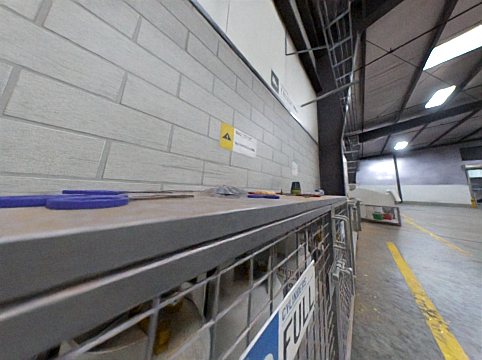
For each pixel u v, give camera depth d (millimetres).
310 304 257
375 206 3389
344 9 3044
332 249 449
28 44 361
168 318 309
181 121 664
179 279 79
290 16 1811
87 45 443
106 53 477
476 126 8813
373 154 14488
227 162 879
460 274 1216
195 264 87
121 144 489
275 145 1415
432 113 7065
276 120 1476
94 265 55
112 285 58
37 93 366
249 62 1136
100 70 462
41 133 367
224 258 105
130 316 298
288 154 1662
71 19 421
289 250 679
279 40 1708
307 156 2279
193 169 695
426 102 5929
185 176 660
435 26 3505
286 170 1580
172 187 611
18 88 346
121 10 517
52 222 59
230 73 964
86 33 443
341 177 2642
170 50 650
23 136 346
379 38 3731
